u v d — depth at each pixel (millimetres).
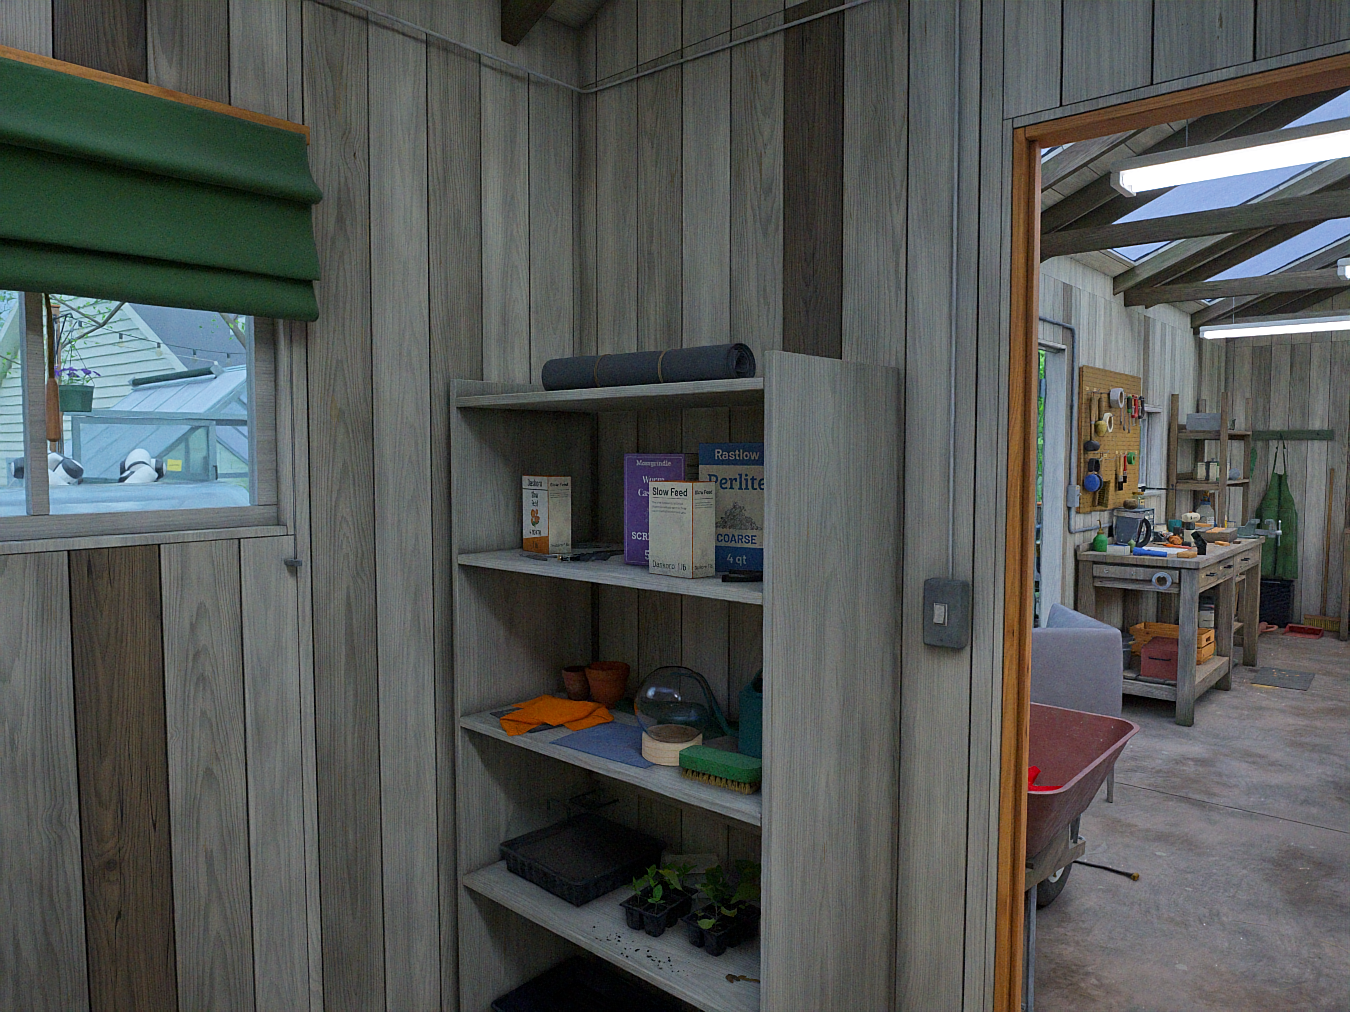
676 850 2173
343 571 1865
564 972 2255
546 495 1993
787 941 1508
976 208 1621
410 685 1992
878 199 1749
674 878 1766
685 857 2008
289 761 1794
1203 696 5391
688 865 1968
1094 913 2852
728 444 1690
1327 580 7388
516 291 2165
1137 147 3877
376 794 1939
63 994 1512
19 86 1375
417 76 1945
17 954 1461
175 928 1644
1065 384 4945
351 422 1865
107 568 1542
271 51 1712
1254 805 3716
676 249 2093
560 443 2207
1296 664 6191
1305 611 7611
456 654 2015
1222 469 6326
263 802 1758
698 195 2043
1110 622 5715
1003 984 1647
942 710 1706
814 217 1845
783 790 1481
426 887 2041
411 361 1963
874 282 1762
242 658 1724
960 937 1700
